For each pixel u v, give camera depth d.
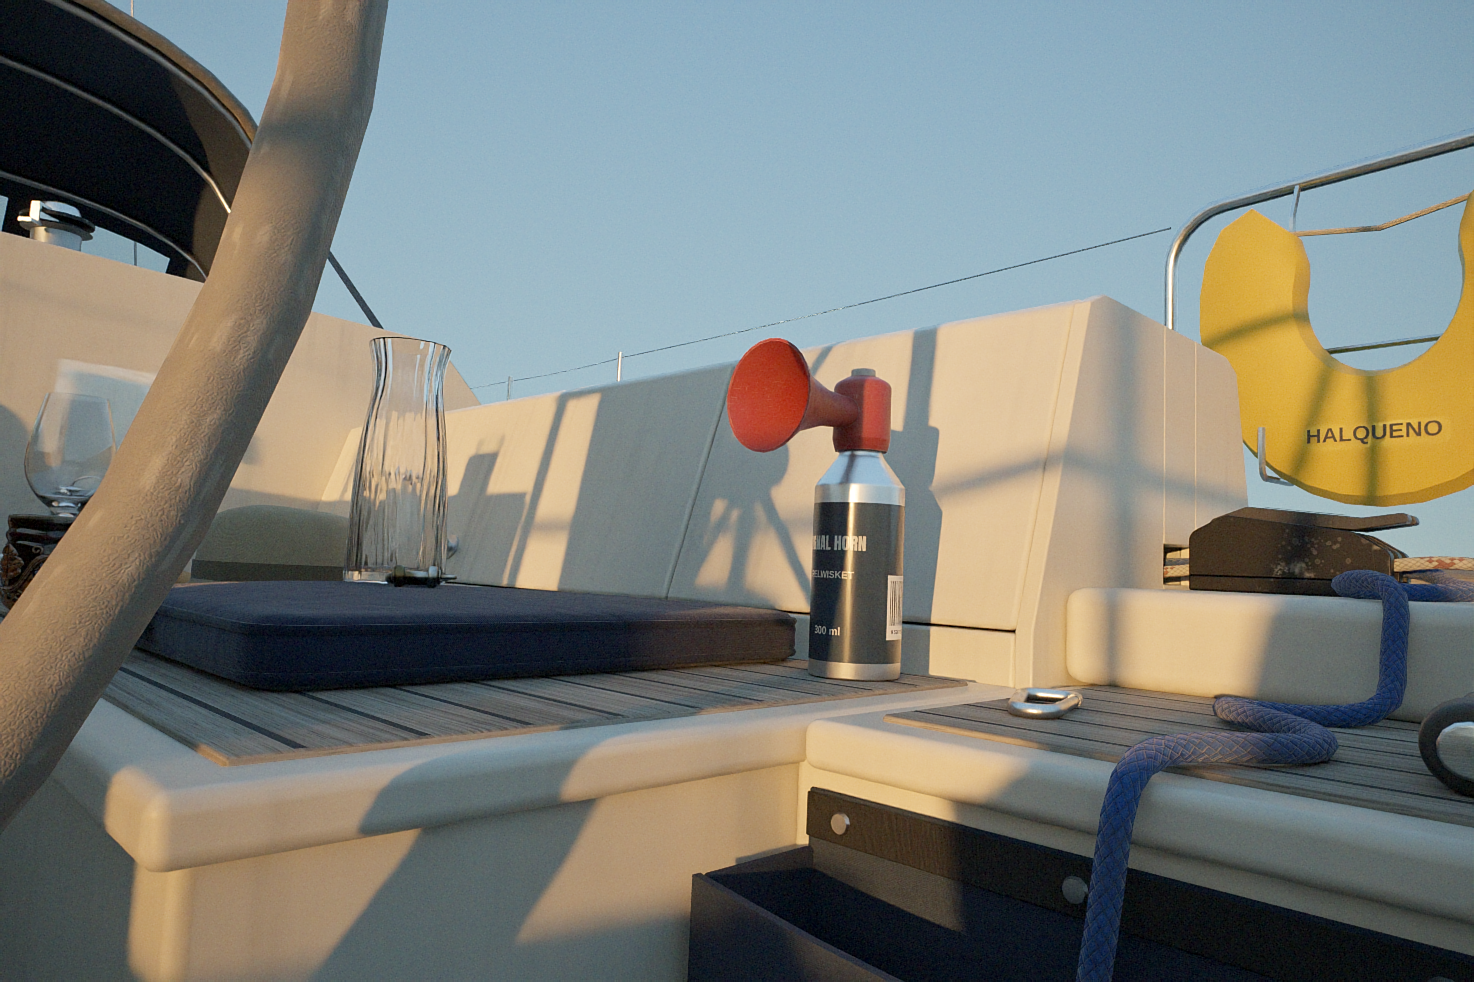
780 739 0.495
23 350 1.439
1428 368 1.197
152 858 0.297
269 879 0.330
